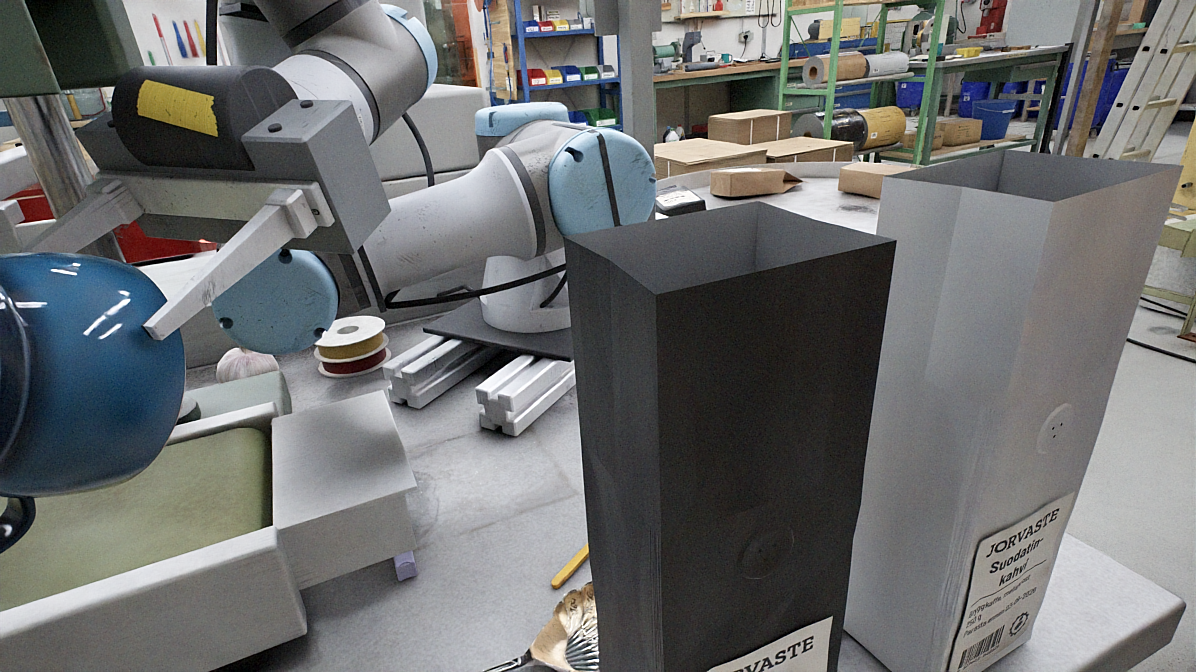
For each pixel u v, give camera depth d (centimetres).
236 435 43.5
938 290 24.4
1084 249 21.9
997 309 22.5
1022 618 31.4
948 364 24.7
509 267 61.6
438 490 48.4
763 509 19.9
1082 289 22.9
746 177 168.9
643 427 18.0
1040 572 30.3
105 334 22.8
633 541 20.9
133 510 36.8
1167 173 22.7
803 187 178.8
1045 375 23.9
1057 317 22.9
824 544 21.7
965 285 23.4
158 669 32.3
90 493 38.6
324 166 28.8
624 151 46.7
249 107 28.6
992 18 735.0
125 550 33.7
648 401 17.3
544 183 46.3
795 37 633.9
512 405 52.8
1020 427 24.2
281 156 28.3
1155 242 24.1
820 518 21.1
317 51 36.3
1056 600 35.6
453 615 37.5
